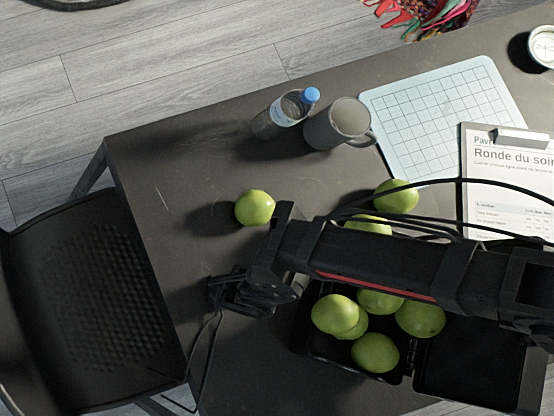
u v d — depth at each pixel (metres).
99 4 1.892
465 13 1.881
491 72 1.082
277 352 0.983
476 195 1.031
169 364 1.219
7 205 1.791
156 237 1.024
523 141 1.043
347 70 1.088
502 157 1.044
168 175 1.048
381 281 0.517
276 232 0.597
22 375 1.014
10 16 1.923
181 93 1.865
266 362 0.980
